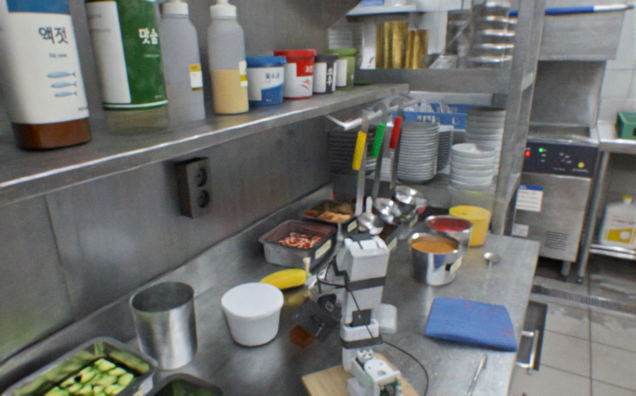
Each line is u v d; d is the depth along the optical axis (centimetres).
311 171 142.1
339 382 72.4
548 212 261.4
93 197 76.6
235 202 110.8
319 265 114.3
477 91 123.8
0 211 64.0
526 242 124.7
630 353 208.5
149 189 86.8
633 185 298.6
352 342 67.4
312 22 129.1
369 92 107.4
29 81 47.9
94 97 73.9
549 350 211.8
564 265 268.5
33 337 71.1
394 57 147.0
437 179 156.6
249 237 115.5
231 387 73.8
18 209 66.1
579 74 286.9
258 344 83.5
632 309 242.6
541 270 286.1
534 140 255.1
